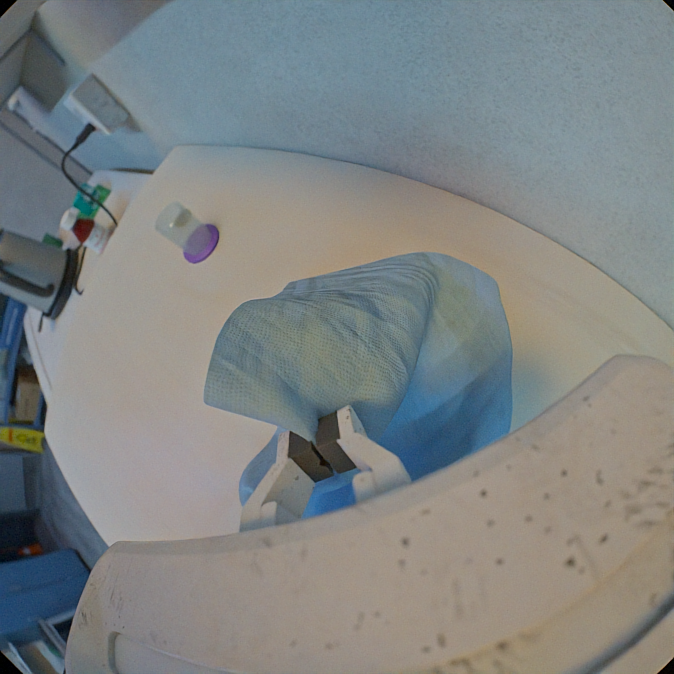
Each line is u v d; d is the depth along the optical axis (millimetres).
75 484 235
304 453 85
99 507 218
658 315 145
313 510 170
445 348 185
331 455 87
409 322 140
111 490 218
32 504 1265
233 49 134
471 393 163
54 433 264
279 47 128
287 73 155
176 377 226
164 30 105
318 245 225
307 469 89
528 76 80
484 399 154
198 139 303
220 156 289
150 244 278
